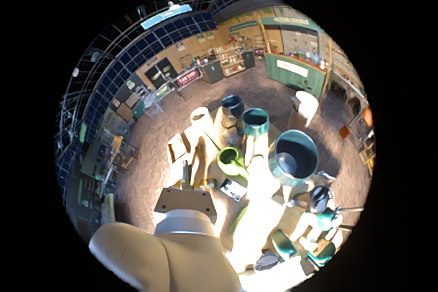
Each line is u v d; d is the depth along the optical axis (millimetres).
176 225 60
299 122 911
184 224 63
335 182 490
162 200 108
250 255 224
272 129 516
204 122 613
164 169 1887
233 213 388
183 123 2396
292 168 364
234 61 2472
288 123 1202
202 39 3502
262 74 2376
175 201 115
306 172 268
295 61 893
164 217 76
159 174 1878
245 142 549
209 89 2884
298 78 1190
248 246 263
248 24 1501
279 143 388
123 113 4754
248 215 357
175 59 4140
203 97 2714
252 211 360
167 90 3089
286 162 392
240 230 328
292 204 290
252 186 421
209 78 2766
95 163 3720
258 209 354
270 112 1569
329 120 872
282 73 1525
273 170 296
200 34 3098
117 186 2766
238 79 2622
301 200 213
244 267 180
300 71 987
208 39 3618
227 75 2804
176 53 3800
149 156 2376
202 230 62
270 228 278
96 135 3730
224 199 440
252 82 2274
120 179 2826
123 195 2207
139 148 2971
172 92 4625
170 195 125
